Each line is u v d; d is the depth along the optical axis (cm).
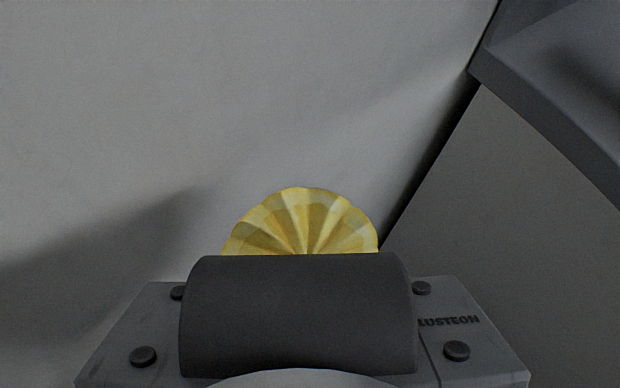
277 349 7.1
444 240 57.1
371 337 7.2
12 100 10.0
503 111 36.3
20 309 17.5
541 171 36.2
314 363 7.1
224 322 7.3
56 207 14.8
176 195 20.6
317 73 20.9
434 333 8.5
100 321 25.1
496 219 45.4
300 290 7.7
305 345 7.2
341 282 7.9
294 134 24.4
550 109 30.8
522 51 33.3
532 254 43.1
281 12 15.6
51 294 18.8
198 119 17.3
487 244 49.2
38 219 14.5
